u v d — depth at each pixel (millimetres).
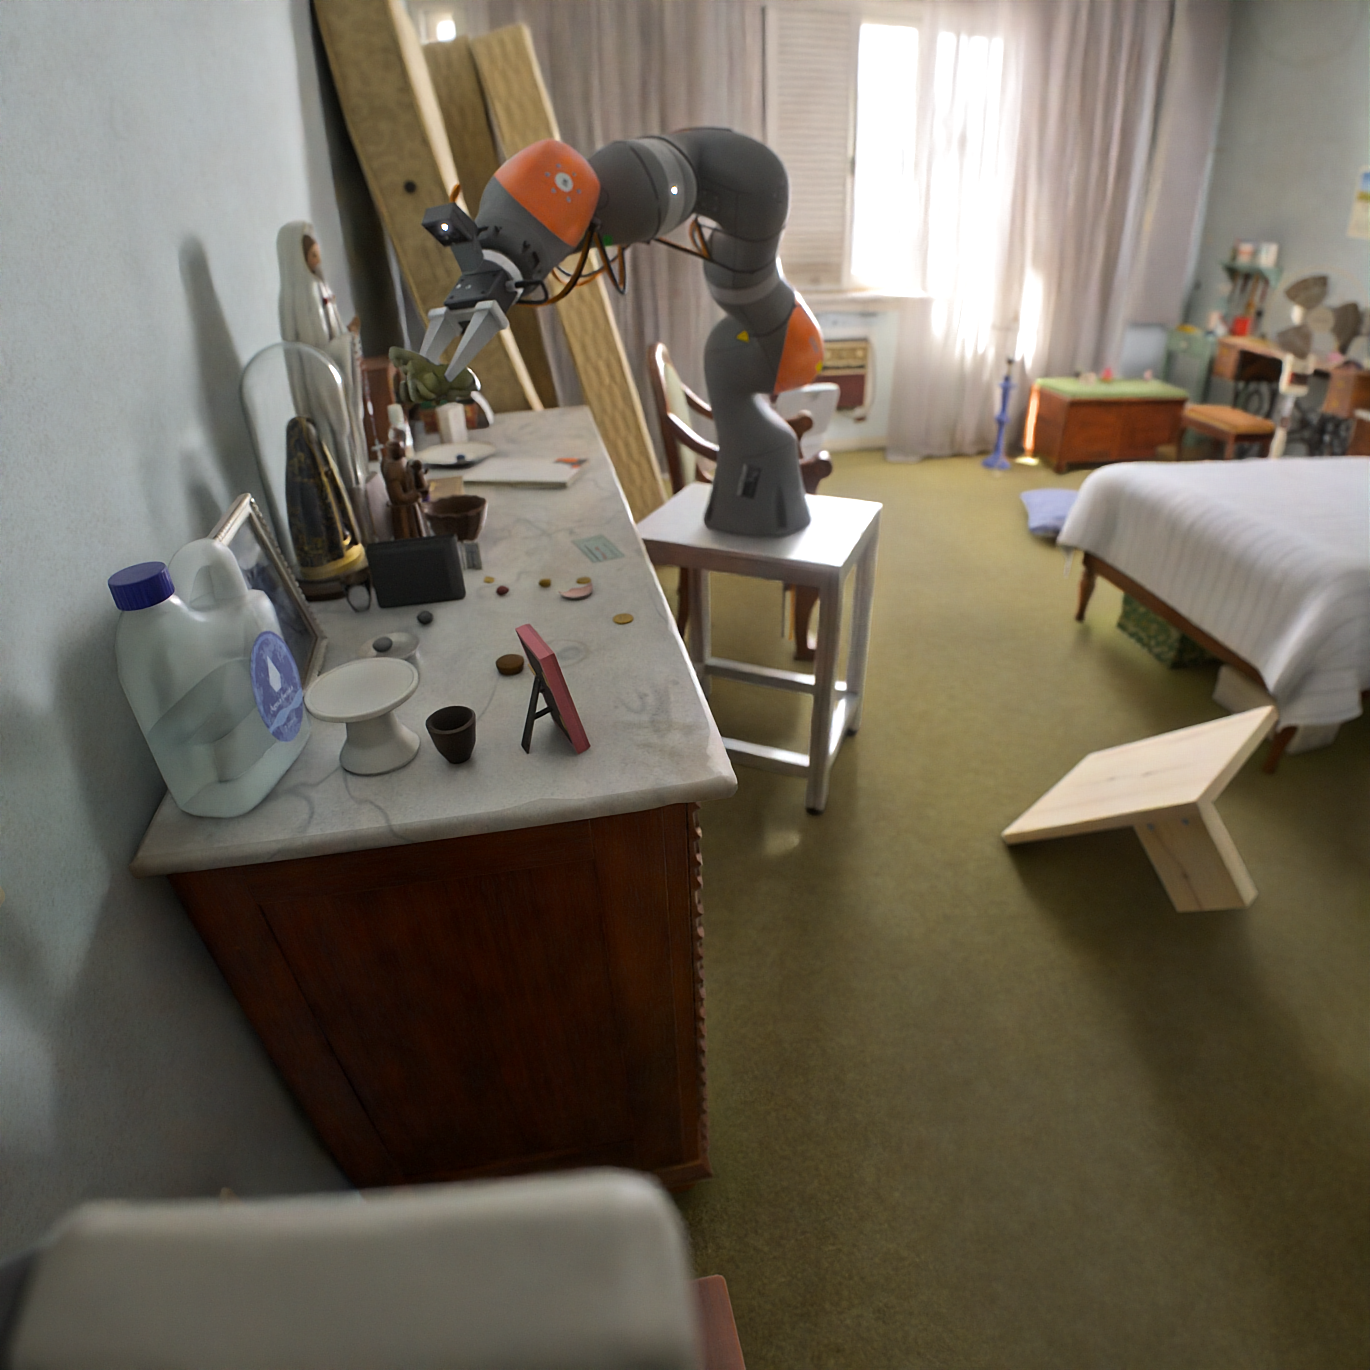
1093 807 1564
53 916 518
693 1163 1092
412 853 696
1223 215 4027
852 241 3947
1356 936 1442
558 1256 117
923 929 1546
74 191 605
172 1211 122
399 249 1730
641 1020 887
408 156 1629
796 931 1554
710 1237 1062
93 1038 537
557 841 722
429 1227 121
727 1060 1314
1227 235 4035
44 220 560
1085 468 4221
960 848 1738
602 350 2638
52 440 577
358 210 1890
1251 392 3846
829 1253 1035
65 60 570
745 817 1851
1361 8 2838
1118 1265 983
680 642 907
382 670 720
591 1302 111
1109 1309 933
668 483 4050
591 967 831
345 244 1723
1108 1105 1199
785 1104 1241
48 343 572
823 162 3723
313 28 1467
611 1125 1008
